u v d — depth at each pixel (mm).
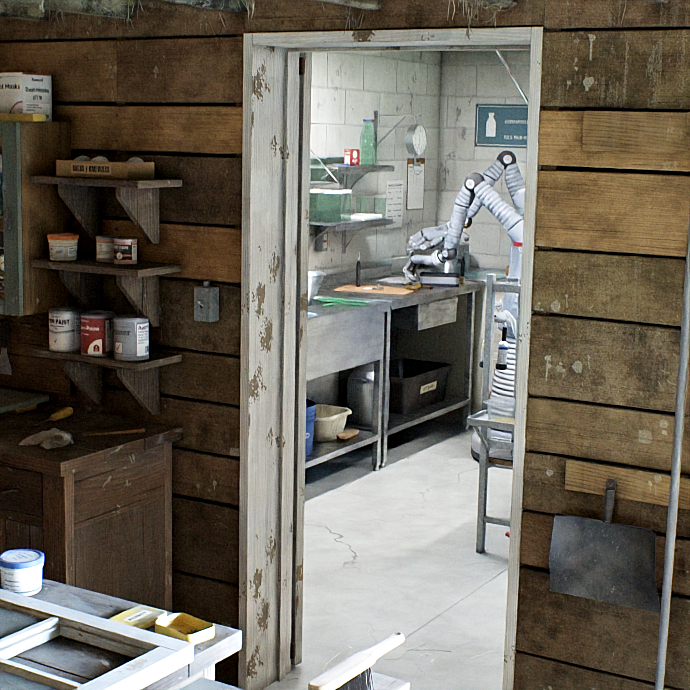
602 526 3372
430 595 5035
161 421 4108
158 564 4078
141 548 3996
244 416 3932
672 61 3135
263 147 3847
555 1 3269
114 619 2626
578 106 3272
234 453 3977
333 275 7386
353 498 6338
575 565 3398
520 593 3536
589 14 3228
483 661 4414
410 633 4649
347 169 6921
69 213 4171
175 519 4132
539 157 3344
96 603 2738
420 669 4332
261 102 3814
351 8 3570
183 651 2423
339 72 7248
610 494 3296
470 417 5311
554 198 3341
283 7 3682
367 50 3748
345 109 7344
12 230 3993
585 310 3334
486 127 8205
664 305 3224
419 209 8247
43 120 3941
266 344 3969
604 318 3314
